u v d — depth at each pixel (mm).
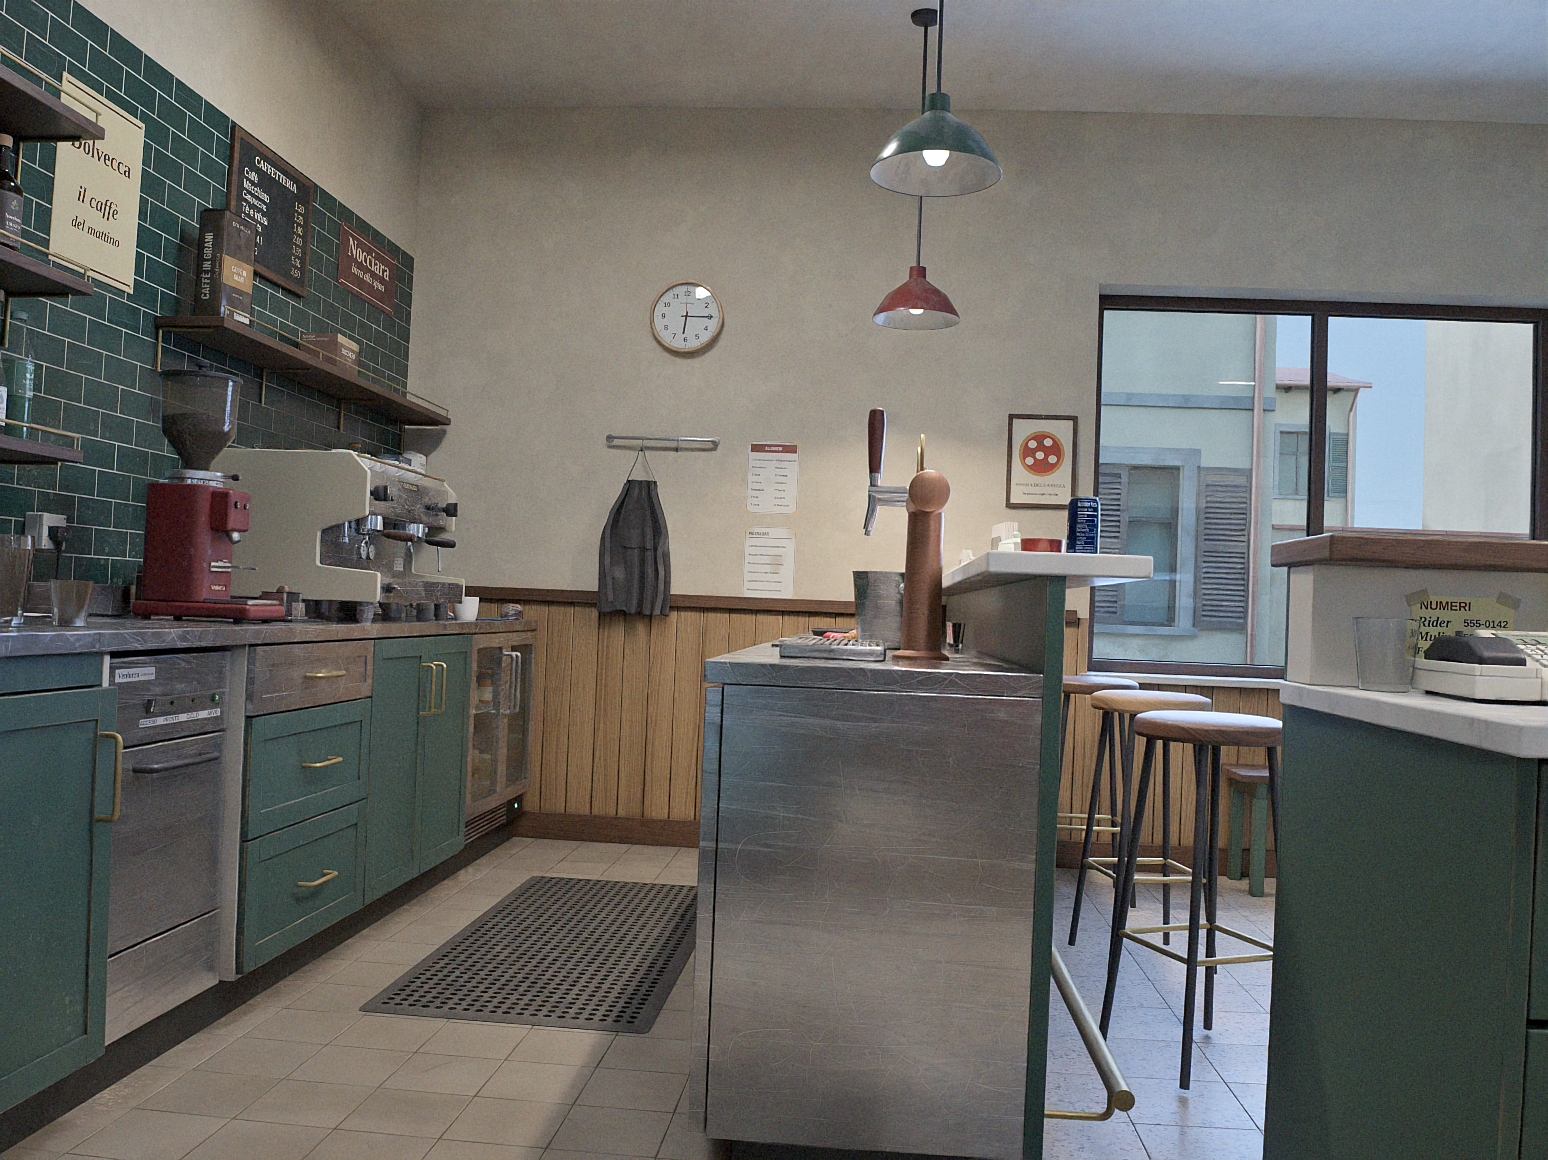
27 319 2782
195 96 3423
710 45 4480
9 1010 1948
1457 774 1136
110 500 3128
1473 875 1095
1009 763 1996
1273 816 2677
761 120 5031
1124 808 3400
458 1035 2719
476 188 5123
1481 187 4786
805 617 4963
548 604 5056
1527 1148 1021
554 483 5062
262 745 2766
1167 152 4892
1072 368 4901
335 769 3167
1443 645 1382
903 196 4975
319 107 4206
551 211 5093
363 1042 2646
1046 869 1987
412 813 3719
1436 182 4801
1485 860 1075
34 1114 2105
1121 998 3182
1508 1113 1023
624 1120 2309
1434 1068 1149
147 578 2937
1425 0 3881
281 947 2885
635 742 5006
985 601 3123
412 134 5046
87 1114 2196
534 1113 2321
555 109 5104
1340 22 4066
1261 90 4635
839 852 2015
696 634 4998
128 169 3127
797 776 2024
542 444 5070
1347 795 1404
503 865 4484
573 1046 2687
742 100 4967
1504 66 4303
